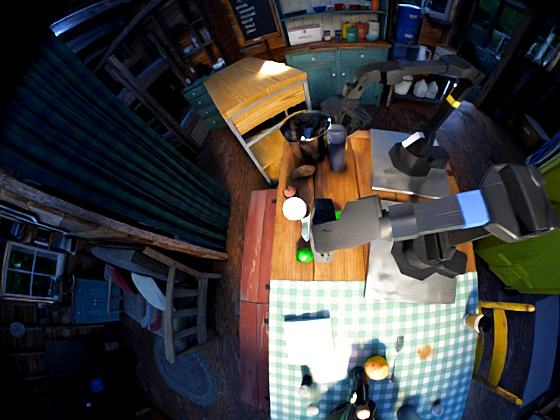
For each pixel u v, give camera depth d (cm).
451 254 31.8
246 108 63.9
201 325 105.6
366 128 162.0
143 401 107.1
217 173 182.1
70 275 98.5
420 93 142.0
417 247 42.4
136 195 57.4
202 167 193.3
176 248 86.8
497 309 32.3
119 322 153.6
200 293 111.1
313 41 105.6
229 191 168.8
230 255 146.3
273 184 128.7
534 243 40.7
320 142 55.4
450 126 145.2
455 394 30.4
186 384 112.9
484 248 79.2
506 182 11.0
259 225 98.5
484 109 140.3
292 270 57.2
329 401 40.6
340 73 132.0
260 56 142.9
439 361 37.3
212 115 184.3
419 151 48.9
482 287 94.4
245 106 61.8
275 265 58.8
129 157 50.9
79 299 92.4
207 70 120.9
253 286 88.4
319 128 50.7
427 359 38.8
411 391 36.0
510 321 74.9
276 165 134.3
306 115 52.9
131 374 123.4
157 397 109.3
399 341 42.5
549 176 30.3
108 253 72.4
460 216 14.2
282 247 60.3
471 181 121.9
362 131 69.8
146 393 111.6
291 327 49.0
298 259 53.3
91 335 109.3
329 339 45.9
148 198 66.9
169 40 80.8
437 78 127.4
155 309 100.3
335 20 90.5
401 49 108.7
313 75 137.2
